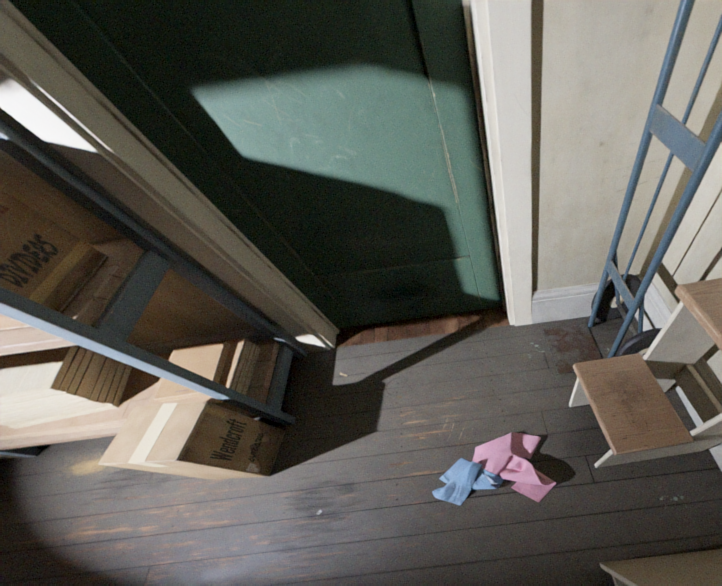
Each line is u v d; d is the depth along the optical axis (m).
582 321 1.065
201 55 0.491
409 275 0.940
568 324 1.064
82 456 0.958
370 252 0.859
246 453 0.805
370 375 1.024
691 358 0.711
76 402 0.817
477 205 0.759
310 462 0.883
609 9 0.431
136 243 0.642
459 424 0.905
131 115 0.541
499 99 0.502
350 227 0.784
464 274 0.960
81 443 0.983
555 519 0.753
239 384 0.873
